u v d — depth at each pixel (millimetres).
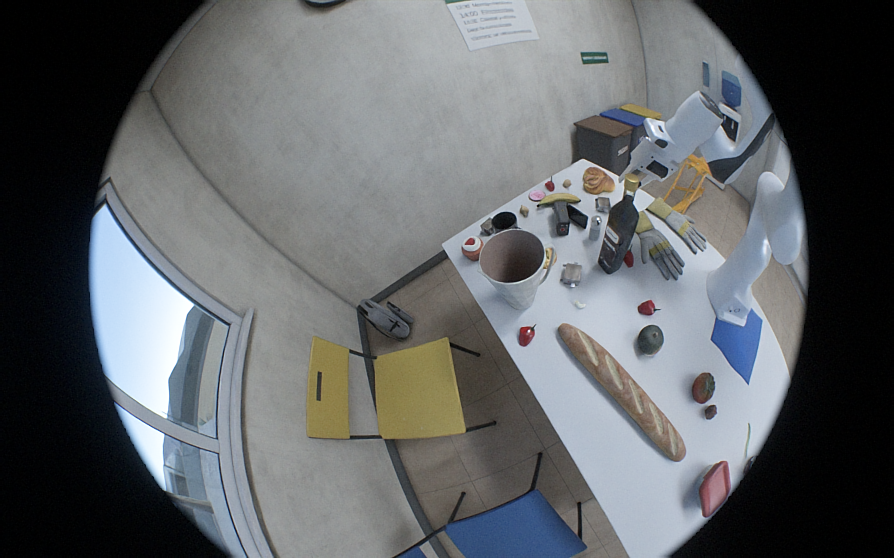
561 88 1047
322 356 675
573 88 1060
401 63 715
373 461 768
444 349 829
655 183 1248
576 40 733
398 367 857
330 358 704
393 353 909
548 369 412
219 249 602
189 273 385
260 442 356
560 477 591
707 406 130
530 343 466
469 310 1406
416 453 944
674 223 400
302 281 1211
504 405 967
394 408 745
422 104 921
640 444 201
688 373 216
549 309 493
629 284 420
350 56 589
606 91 1115
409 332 1493
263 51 322
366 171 1063
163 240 252
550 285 528
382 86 774
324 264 1327
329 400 595
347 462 636
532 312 509
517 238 447
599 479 201
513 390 998
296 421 581
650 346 287
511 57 825
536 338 467
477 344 1245
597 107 1228
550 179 765
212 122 392
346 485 517
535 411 880
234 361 479
